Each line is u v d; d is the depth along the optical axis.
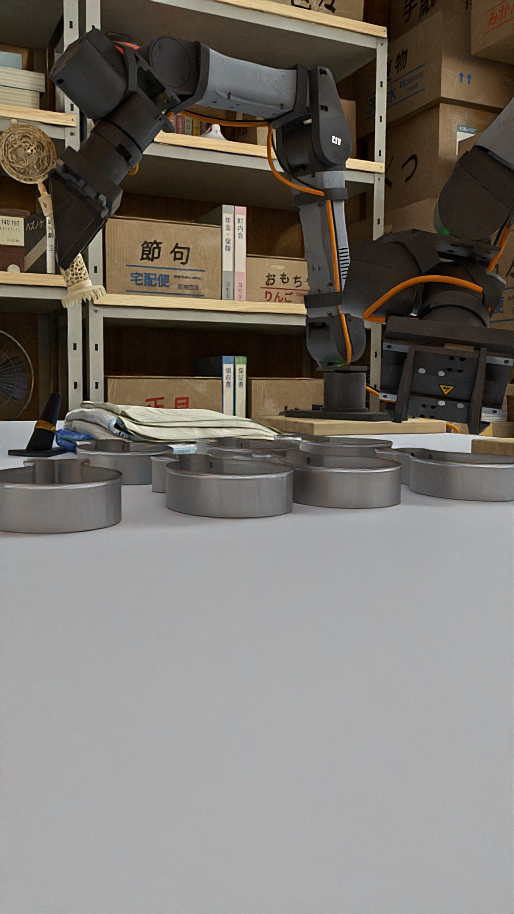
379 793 0.132
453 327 0.629
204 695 0.172
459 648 0.205
